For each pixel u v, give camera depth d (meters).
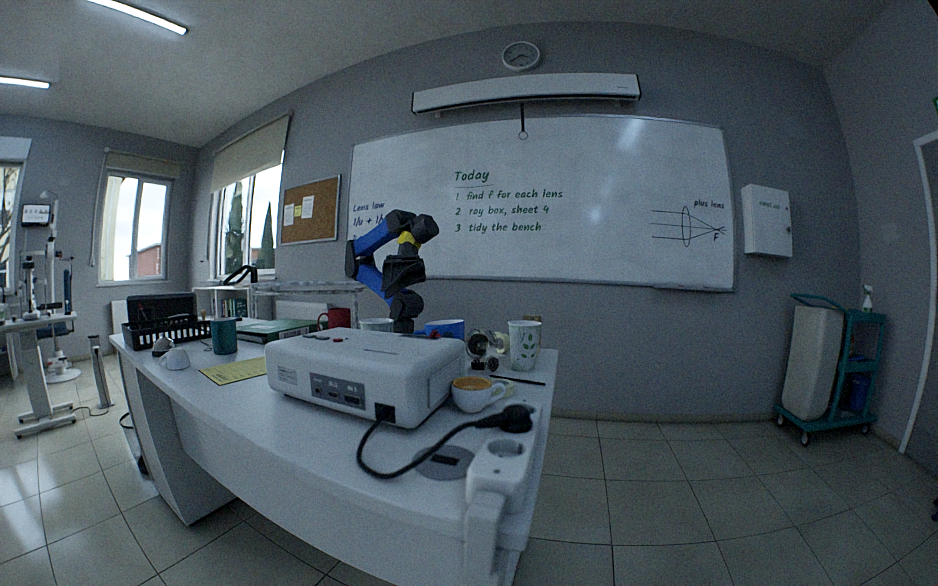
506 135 1.989
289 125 2.678
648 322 1.821
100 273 2.253
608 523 0.984
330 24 1.726
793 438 1.183
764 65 1.188
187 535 0.667
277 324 1.028
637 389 1.874
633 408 1.890
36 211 1.081
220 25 1.313
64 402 1.038
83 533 0.346
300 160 2.639
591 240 1.886
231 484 0.635
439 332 0.646
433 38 2.073
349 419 0.428
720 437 1.473
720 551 0.657
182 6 0.909
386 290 0.802
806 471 0.844
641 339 1.845
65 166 1.371
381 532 0.452
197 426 0.666
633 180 1.749
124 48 0.921
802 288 1.365
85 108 1.226
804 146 1.196
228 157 3.045
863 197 0.926
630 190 1.764
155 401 0.685
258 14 1.366
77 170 1.572
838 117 0.945
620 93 1.566
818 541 0.420
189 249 3.578
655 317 1.803
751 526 0.704
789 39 0.864
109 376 1.790
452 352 0.508
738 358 1.604
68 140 1.286
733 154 1.473
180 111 2.304
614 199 1.807
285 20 1.538
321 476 0.284
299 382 0.447
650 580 0.648
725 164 1.498
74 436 0.803
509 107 1.972
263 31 1.585
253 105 2.736
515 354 0.698
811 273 1.320
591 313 1.943
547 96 1.747
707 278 1.643
